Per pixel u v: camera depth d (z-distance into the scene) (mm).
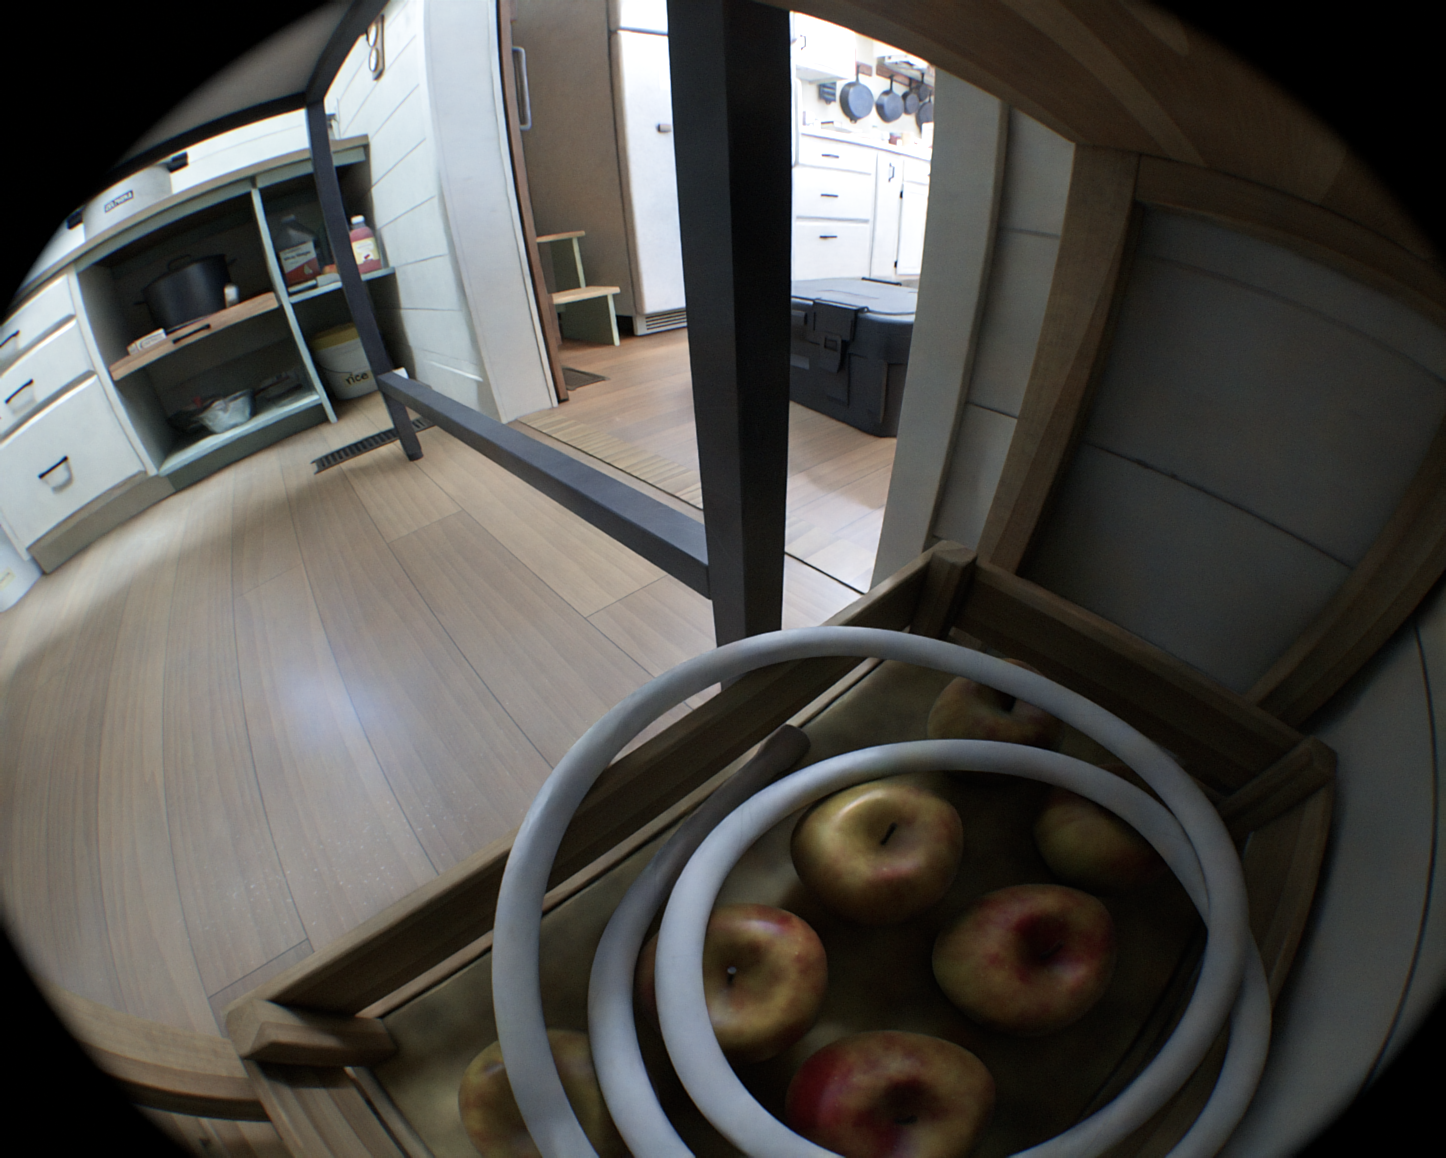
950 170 252
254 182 705
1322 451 204
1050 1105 150
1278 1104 70
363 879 368
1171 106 82
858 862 195
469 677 543
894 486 461
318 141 471
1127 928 210
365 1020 170
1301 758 186
